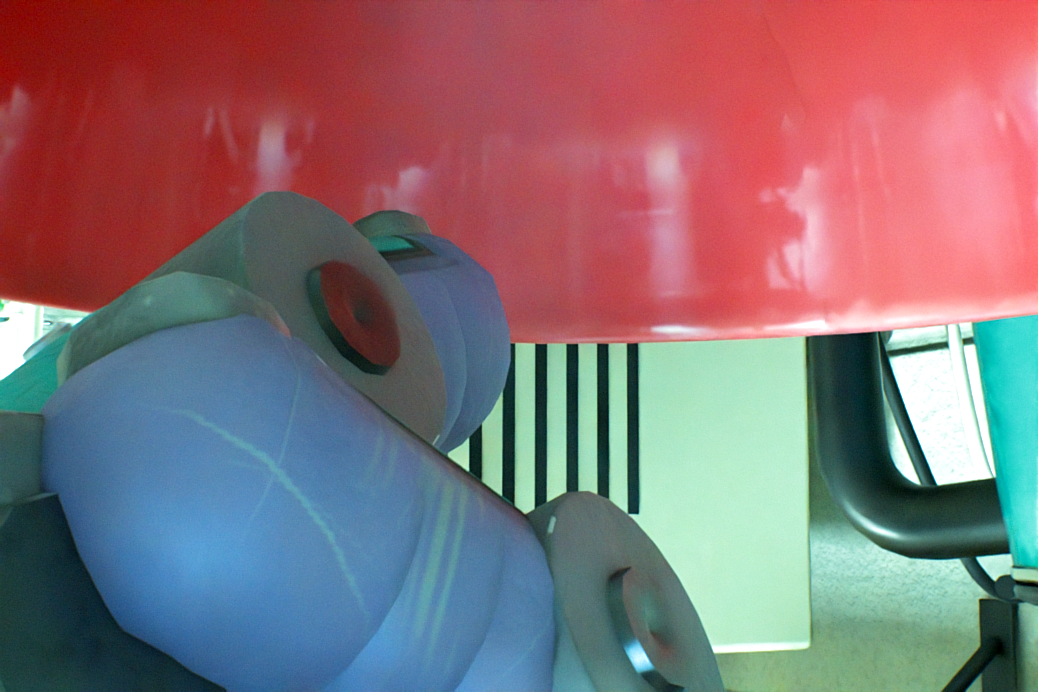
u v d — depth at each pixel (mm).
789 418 660
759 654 803
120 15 294
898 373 716
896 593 707
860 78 315
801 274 329
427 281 62
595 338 345
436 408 56
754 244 333
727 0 325
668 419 626
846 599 740
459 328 62
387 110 333
